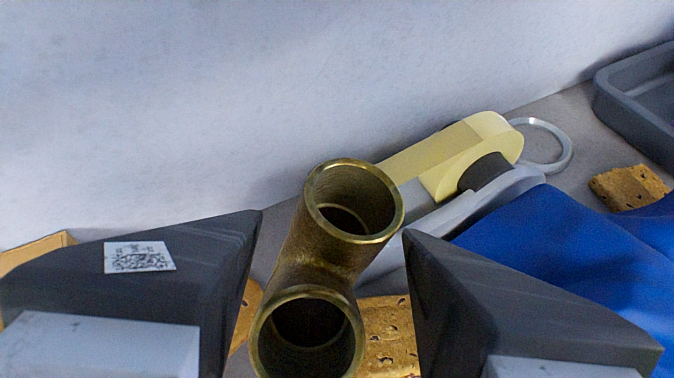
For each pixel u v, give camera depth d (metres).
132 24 0.158
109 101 0.176
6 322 0.053
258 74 0.202
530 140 0.323
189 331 0.053
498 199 0.245
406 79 0.257
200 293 0.055
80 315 0.053
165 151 0.209
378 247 0.101
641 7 0.329
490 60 0.284
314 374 0.099
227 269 0.069
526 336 0.057
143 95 0.181
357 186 0.118
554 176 0.300
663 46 0.346
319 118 0.245
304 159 0.266
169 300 0.053
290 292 0.090
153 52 0.170
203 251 0.071
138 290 0.054
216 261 0.067
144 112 0.188
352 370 0.092
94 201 0.210
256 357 0.091
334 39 0.209
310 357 0.108
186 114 0.199
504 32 0.269
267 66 0.201
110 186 0.208
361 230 0.124
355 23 0.208
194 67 0.183
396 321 0.213
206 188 0.242
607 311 0.068
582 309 0.068
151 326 0.053
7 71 0.150
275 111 0.225
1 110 0.158
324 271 0.104
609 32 0.333
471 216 0.244
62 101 0.167
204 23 0.171
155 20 0.161
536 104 0.351
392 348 0.202
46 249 0.204
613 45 0.352
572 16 0.293
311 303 0.143
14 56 0.147
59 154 0.183
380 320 0.212
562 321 0.061
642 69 0.342
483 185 0.234
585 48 0.334
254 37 0.187
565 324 0.060
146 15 0.158
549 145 0.320
